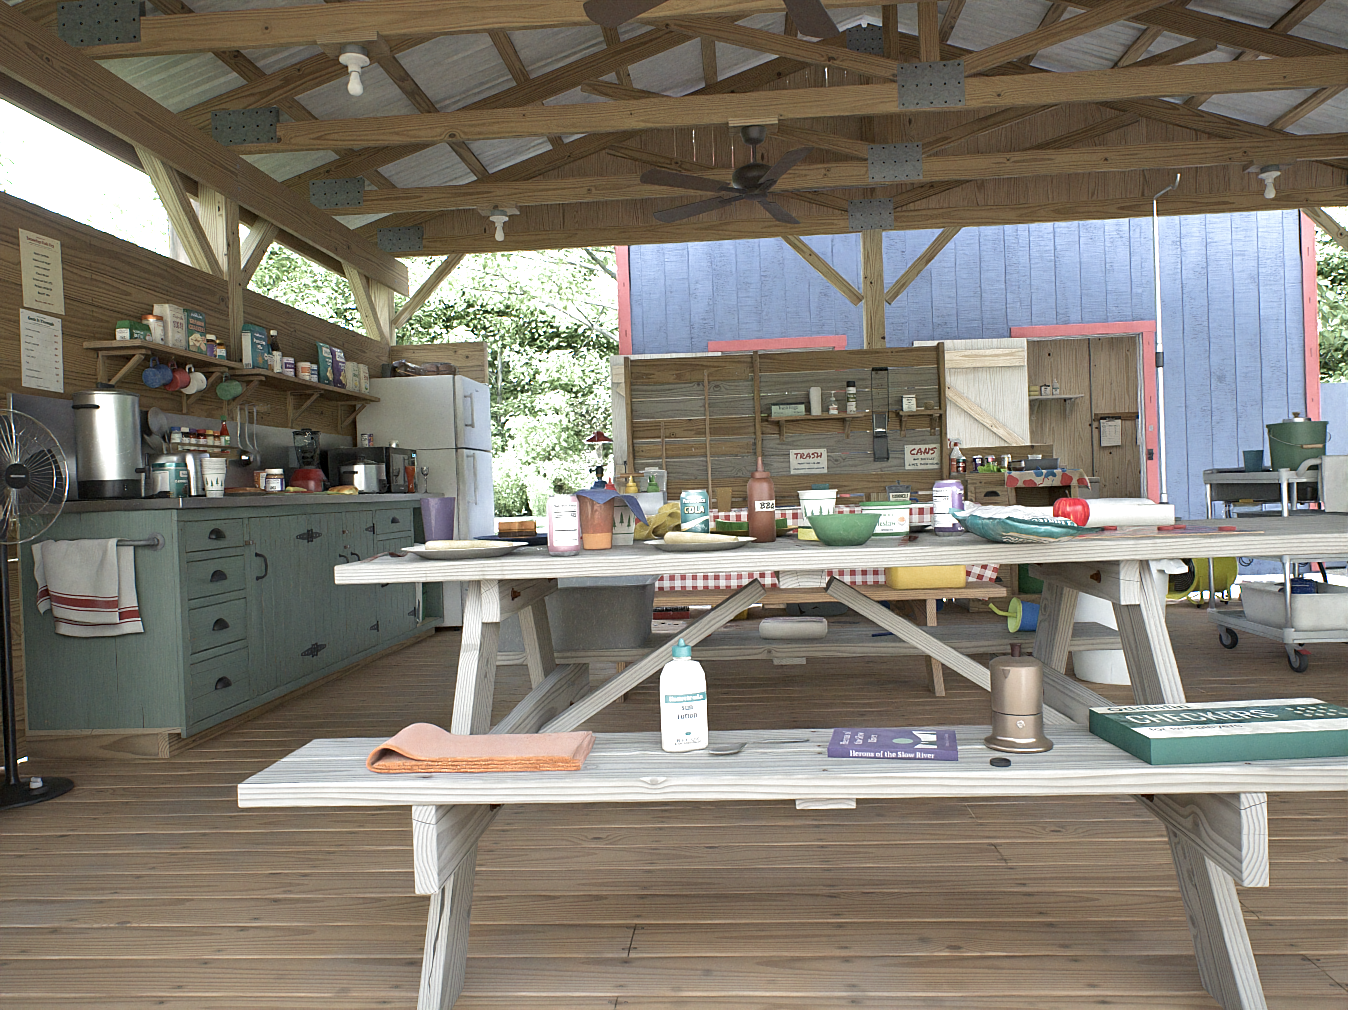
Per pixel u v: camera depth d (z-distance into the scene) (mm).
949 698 3981
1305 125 6849
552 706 2462
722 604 2213
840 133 7175
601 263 15957
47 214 3733
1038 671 1575
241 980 1834
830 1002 1679
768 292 8443
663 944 1917
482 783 1523
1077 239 8259
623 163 7287
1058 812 2585
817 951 1864
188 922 2099
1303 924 1901
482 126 4990
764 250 8440
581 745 1644
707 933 1957
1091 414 10878
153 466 3854
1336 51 5797
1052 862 2251
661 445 7163
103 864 2462
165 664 3484
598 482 4762
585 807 2770
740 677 4586
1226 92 4757
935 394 7042
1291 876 2127
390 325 7363
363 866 2384
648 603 2838
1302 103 6539
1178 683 1811
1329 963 1749
